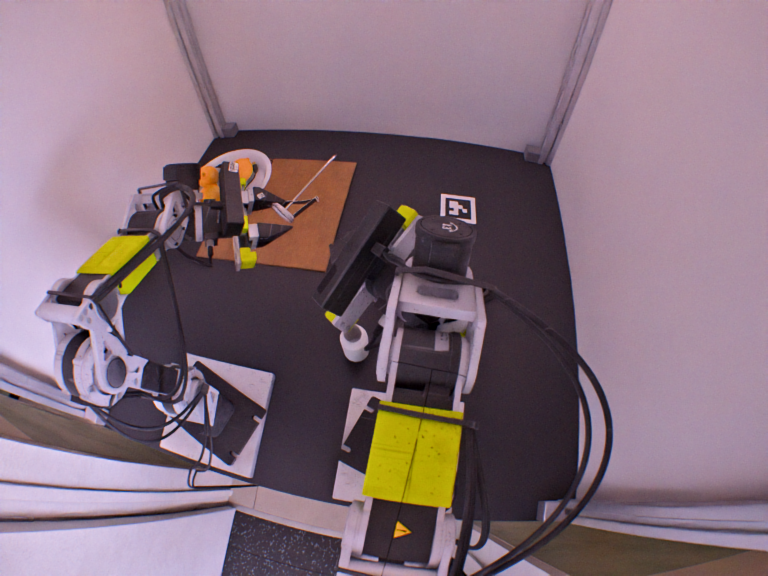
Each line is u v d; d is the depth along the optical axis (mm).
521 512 514
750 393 217
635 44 431
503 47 681
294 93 888
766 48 176
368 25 689
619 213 540
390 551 209
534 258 769
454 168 909
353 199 855
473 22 641
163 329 691
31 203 422
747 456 199
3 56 279
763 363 207
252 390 615
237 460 550
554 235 802
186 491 935
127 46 541
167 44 664
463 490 541
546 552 571
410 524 220
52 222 480
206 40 732
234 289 738
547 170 916
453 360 277
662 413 356
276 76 840
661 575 315
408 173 898
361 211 836
